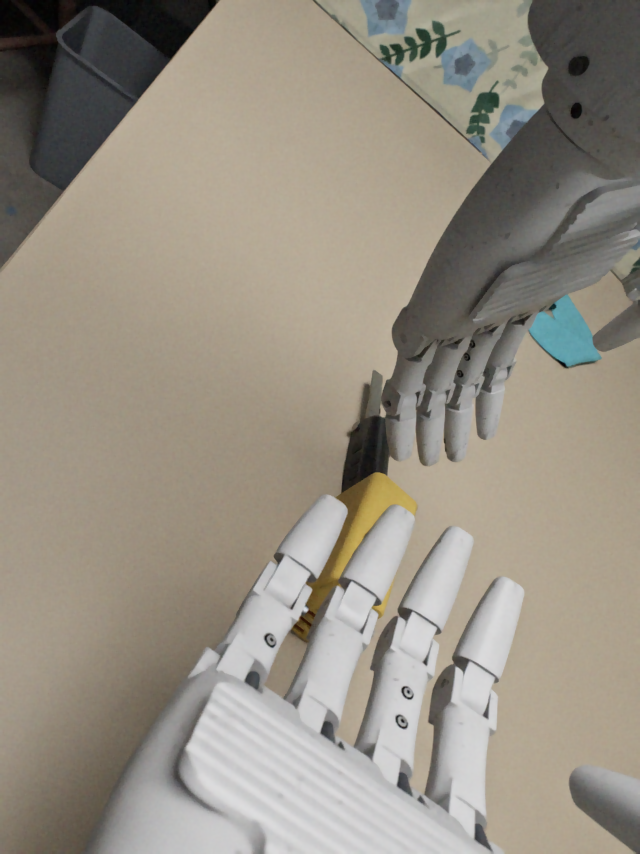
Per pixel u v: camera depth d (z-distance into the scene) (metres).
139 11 1.632
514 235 0.182
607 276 0.943
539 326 0.675
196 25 1.641
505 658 0.171
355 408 0.415
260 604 0.150
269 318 0.406
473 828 0.130
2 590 0.233
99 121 1.162
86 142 1.202
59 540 0.255
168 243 0.382
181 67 0.491
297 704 0.134
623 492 0.606
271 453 0.350
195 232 0.403
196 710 0.099
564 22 0.145
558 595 0.453
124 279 0.346
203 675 0.118
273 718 0.100
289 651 0.295
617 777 0.131
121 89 1.100
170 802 0.076
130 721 0.238
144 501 0.287
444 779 0.139
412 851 0.088
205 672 0.120
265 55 0.593
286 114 0.561
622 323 0.266
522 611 0.419
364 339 0.462
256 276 0.419
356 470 0.363
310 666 0.145
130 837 0.072
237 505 0.318
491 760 0.338
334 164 0.570
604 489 0.584
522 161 0.173
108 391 0.304
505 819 0.325
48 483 0.264
